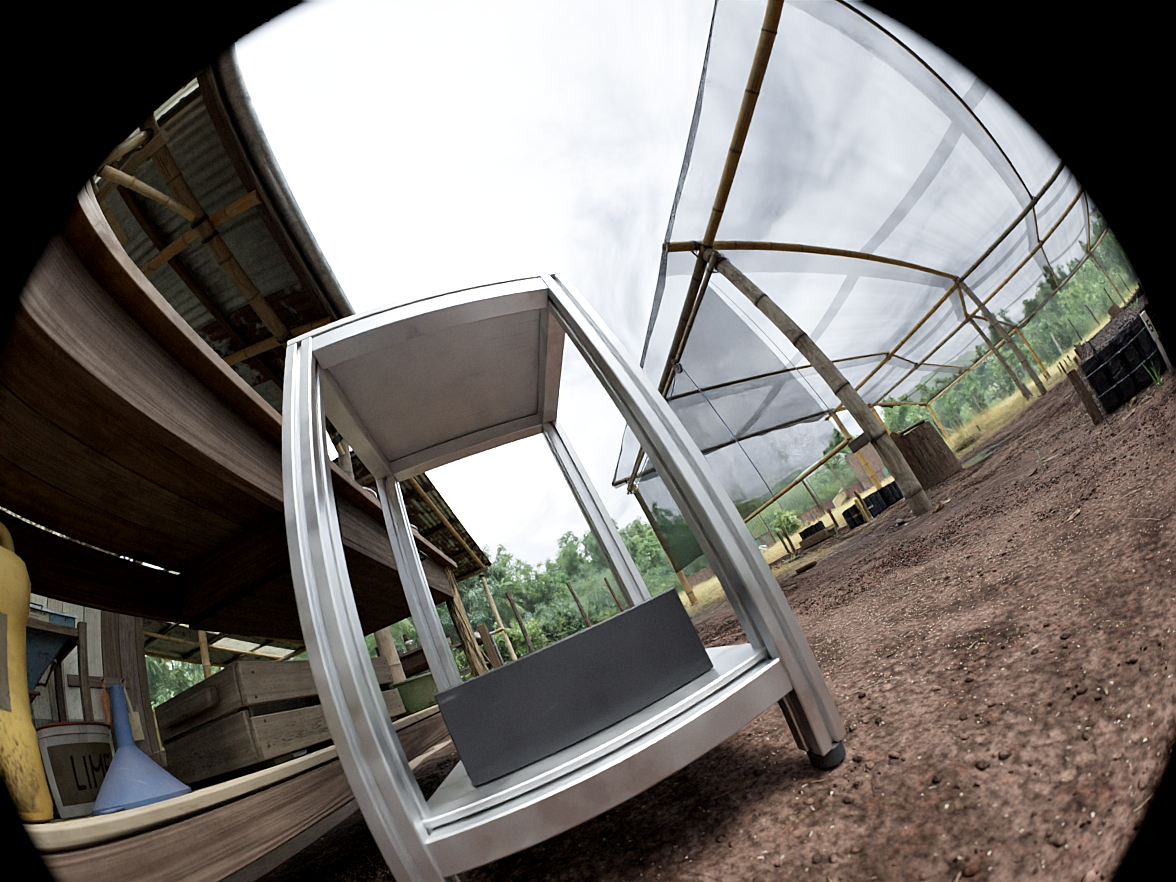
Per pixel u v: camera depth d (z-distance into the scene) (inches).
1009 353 1122.26
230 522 20.27
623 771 9.37
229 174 23.19
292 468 10.92
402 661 113.49
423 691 35.38
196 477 15.11
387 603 39.06
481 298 15.48
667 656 13.06
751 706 10.51
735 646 14.86
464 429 26.86
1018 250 61.35
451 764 42.85
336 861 17.52
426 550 43.64
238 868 5.41
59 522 8.01
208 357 10.30
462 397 23.45
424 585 23.33
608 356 14.79
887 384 197.33
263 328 60.90
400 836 7.90
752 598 11.76
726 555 12.33
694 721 10.14
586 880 10.35
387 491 25.10
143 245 22.60
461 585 976.07
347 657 9.22
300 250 44.72
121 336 5.39
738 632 47.24
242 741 12.09
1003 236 54.06
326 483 11.95
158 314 6.77
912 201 51.17
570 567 1896.83
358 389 18.13
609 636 13.03
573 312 15.72
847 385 52.57
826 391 175.89
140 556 15.87
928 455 69.62
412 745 20.43
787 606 11.83
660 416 14.23
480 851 7.99
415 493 155.55
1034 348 466.11
